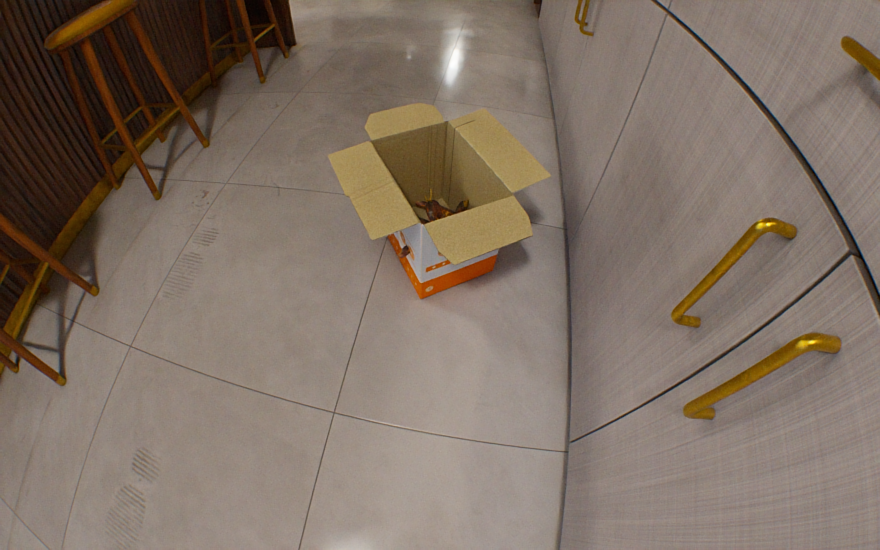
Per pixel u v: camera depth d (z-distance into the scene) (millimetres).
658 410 346
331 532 578
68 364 705
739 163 256
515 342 806
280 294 856
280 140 1203
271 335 796
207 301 837
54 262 667
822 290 156
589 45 775
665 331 367
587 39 796
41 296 814
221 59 1521
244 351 771
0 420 572
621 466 394
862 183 120
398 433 691
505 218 659
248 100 1384
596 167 691
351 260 917
